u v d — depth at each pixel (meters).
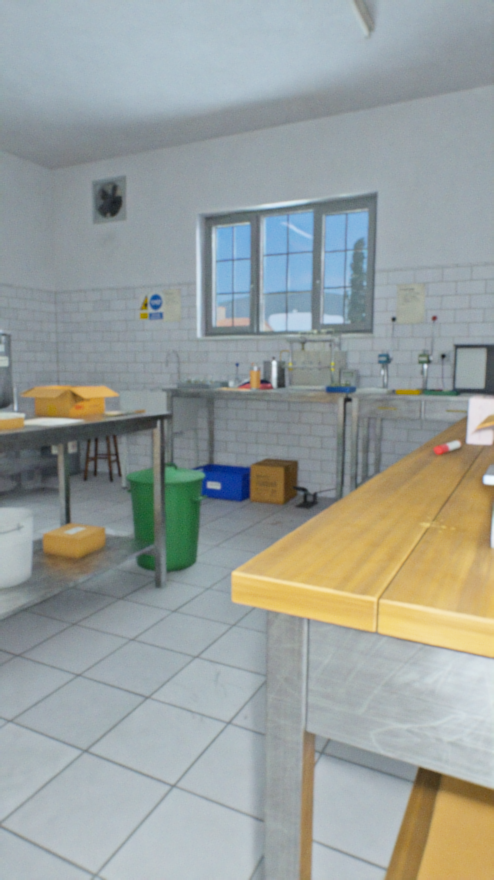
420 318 4.358
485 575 0.532
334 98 4.198
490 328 4.154
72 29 3.351
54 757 1.619
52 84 4.015
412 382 4.441
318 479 4.875
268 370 4.559
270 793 0.575
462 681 0.486
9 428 2.043
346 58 3.648
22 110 4.432
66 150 5.260
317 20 3.248
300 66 3.750
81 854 1.299
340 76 3.877
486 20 3.237
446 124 4.136
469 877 0.892
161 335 5.422
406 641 0.504
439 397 3.636
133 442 5.708
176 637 2.333
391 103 4.272
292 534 0.657
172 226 5.239
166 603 2.664
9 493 4.752
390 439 4.565
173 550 3.050
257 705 1.871
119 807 1.438
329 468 4.820
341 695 0.538
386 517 0.733
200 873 1.253
